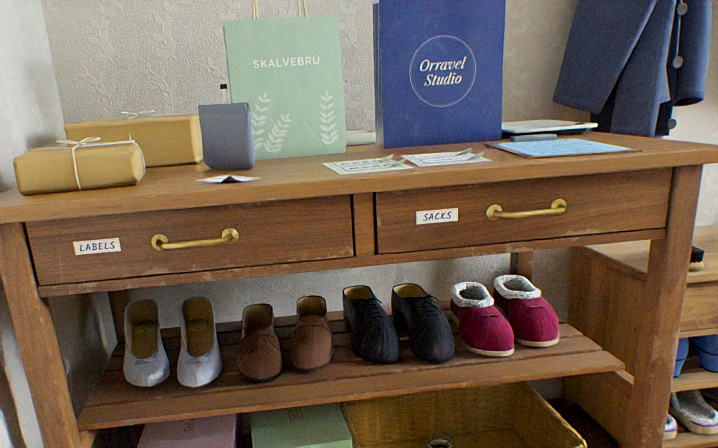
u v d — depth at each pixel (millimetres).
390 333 1138
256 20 1007
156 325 1266
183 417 1009
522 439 1444
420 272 1491
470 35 1057
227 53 1083
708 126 1450
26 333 823
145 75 1279
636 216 869
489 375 1062
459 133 1105
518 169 799
